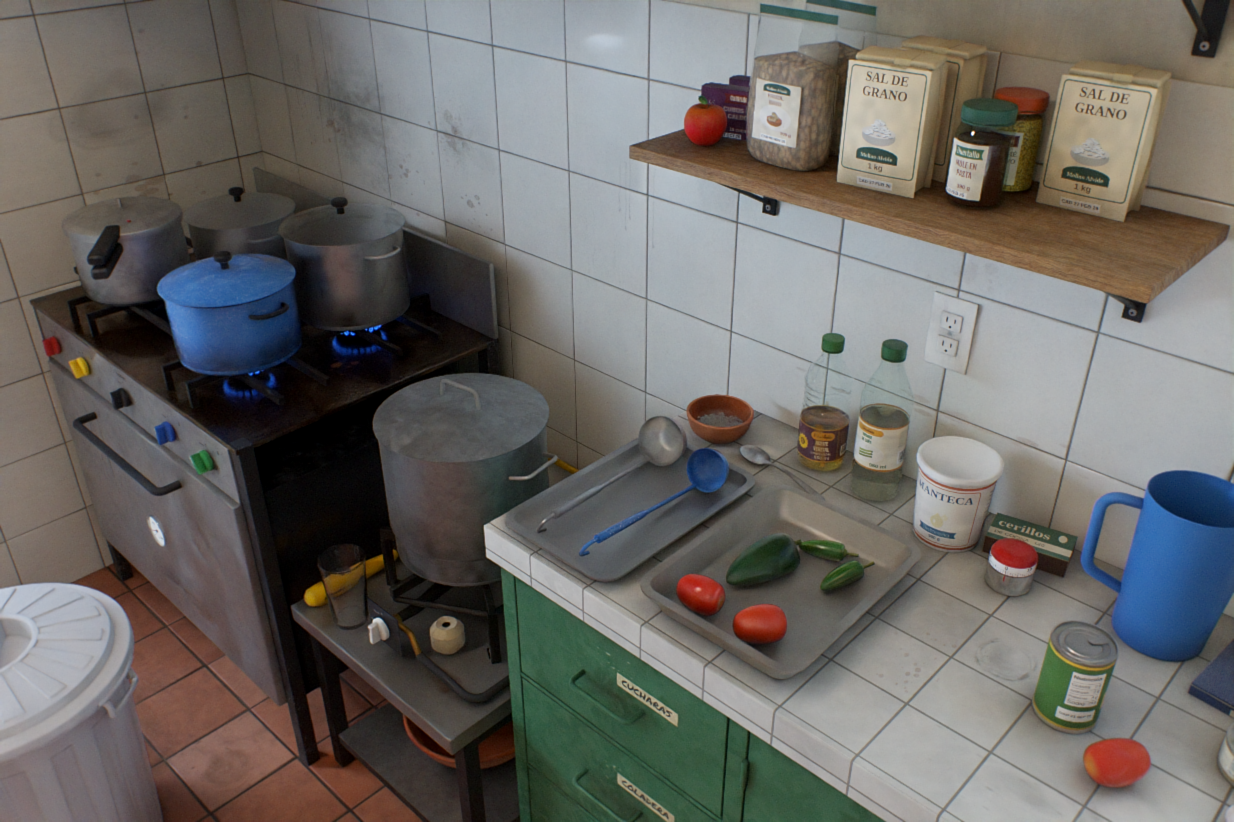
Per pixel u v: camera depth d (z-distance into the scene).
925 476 1.503
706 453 1.678
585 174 1.973
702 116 1.477
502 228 2.210
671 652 1.376
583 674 1.594
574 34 1.858
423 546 1.857
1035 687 1.306
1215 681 1.290
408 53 2.209
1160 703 1.283
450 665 1.928
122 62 2.471
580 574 1.497
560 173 2.020
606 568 1.505
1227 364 1.301
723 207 1.769
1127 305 1.315
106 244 2.108
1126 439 1.428
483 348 2.245
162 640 2.650
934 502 1.505
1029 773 1.192
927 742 1.231
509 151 2.100
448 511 1.801
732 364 1.892
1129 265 1.130
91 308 2.403
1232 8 1.159
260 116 2.744
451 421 1.810
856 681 1.316
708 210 1.795
